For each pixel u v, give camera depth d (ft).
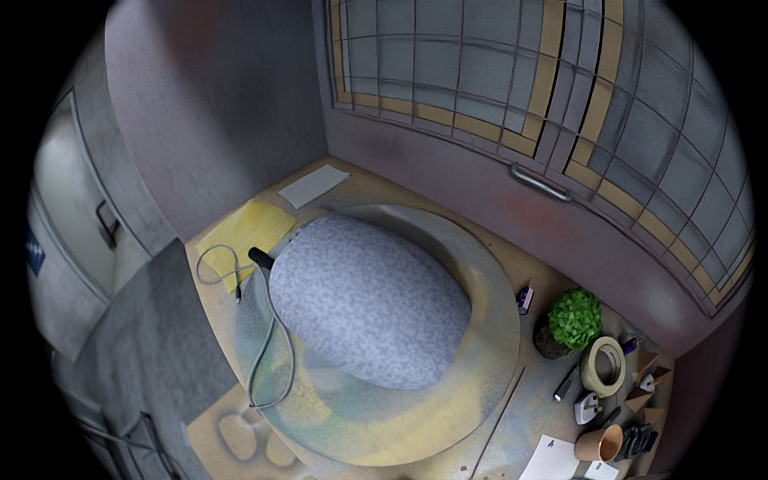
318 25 1.256
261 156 1.716
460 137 1.251
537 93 0.797
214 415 2.371
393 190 1.821
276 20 1.038
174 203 1.229
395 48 1.117
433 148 1.435
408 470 0.608
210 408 2.441
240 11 0.774
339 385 0.791
